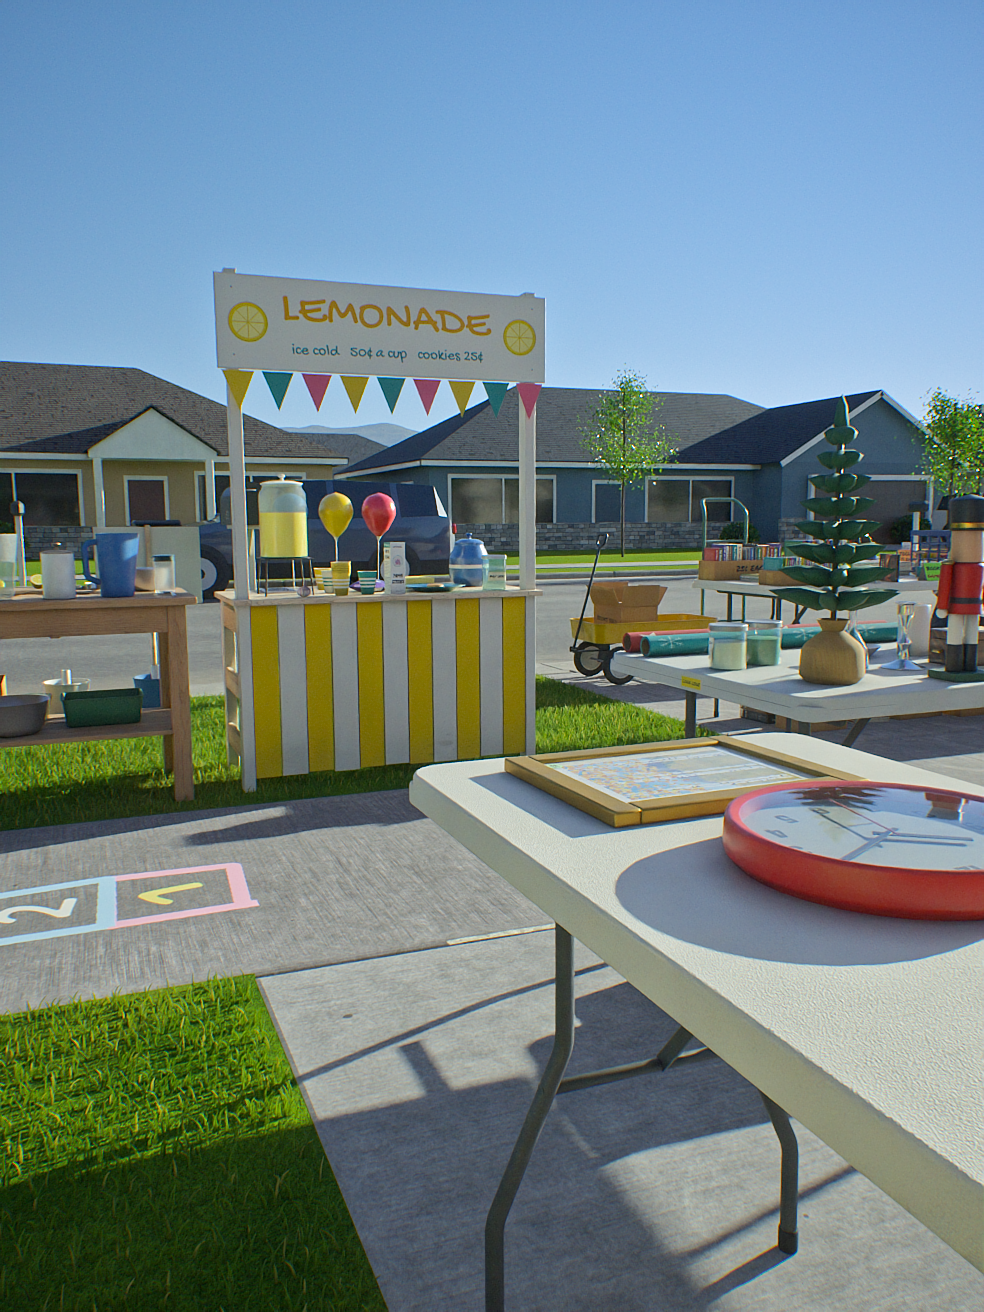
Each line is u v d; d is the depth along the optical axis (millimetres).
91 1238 1588
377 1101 1950
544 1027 2226
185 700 3999
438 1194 1684
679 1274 1507
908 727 5371
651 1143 1816
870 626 2694
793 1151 1527
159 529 5899
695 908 872
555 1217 1627
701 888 919
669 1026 2228
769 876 905
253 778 4161
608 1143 1816
